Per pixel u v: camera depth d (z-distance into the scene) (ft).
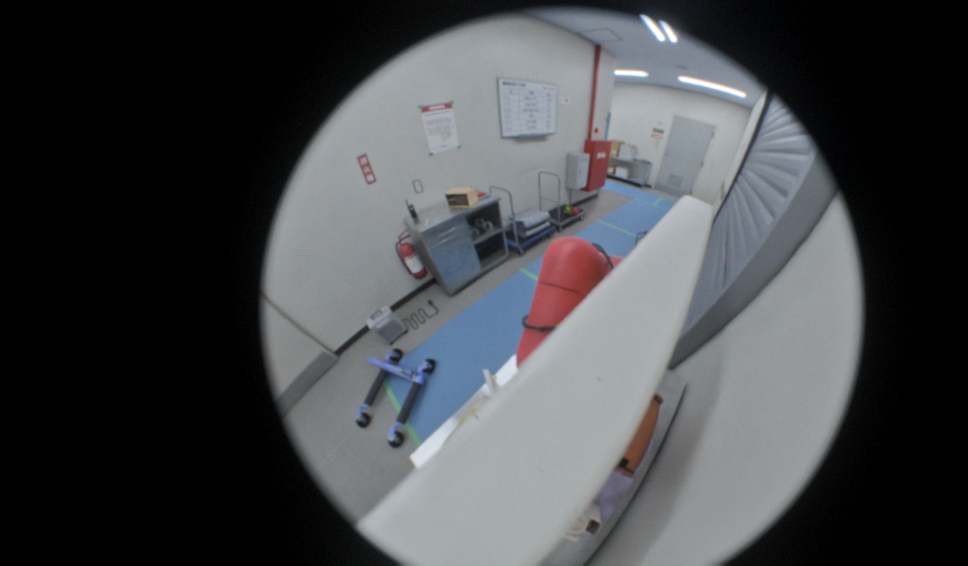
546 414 0.268
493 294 6.437
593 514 1.112
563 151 8.137
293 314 2.847
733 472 0.724
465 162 5.180
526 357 0.737
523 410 0.270
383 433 3.414
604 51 5.432
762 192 2.034
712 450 1.026
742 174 4.167
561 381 0.302
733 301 1.788
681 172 13.425
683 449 1.359
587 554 1.051
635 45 4.403
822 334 0.606
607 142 9.293
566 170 9.080
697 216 0.803
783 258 1.205
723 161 10.746
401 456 3.182
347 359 4.456
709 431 1.204
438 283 6.689
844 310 0.485
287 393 2.816
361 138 2.569
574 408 0.276
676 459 1.344
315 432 2.849
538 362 0.322
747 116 7.461
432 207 5.128
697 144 11.175
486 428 0.250
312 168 2.000
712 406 1.386
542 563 0.987
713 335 2.237
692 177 13.107
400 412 3.489
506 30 2.825
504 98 4.584
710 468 0.917
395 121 2.942
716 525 0.542
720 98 7.797
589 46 4.838
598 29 3.547
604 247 8.550
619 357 0.332
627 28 3.181
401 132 3.239
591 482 0.213
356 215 3.500
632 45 4.460
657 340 0.357
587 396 0.288
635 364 0.324
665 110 10.819
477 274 6.565
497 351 5.105
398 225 4.628
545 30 3.416
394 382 4.266
